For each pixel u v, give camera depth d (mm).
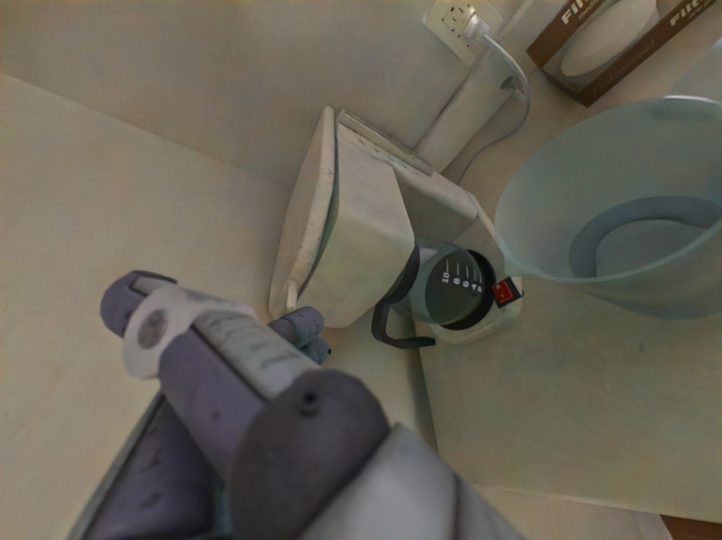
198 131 479
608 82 280
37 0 322
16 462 205
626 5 260
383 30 369
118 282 51
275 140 502
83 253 312
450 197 349
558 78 349
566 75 329
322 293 211
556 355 267
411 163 328
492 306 317
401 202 235
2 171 313
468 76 424
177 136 485
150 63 387
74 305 280
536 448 260
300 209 236
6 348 236
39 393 232
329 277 196
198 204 444
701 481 168
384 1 343
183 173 464
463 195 388
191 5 336
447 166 535
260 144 508
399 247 197
